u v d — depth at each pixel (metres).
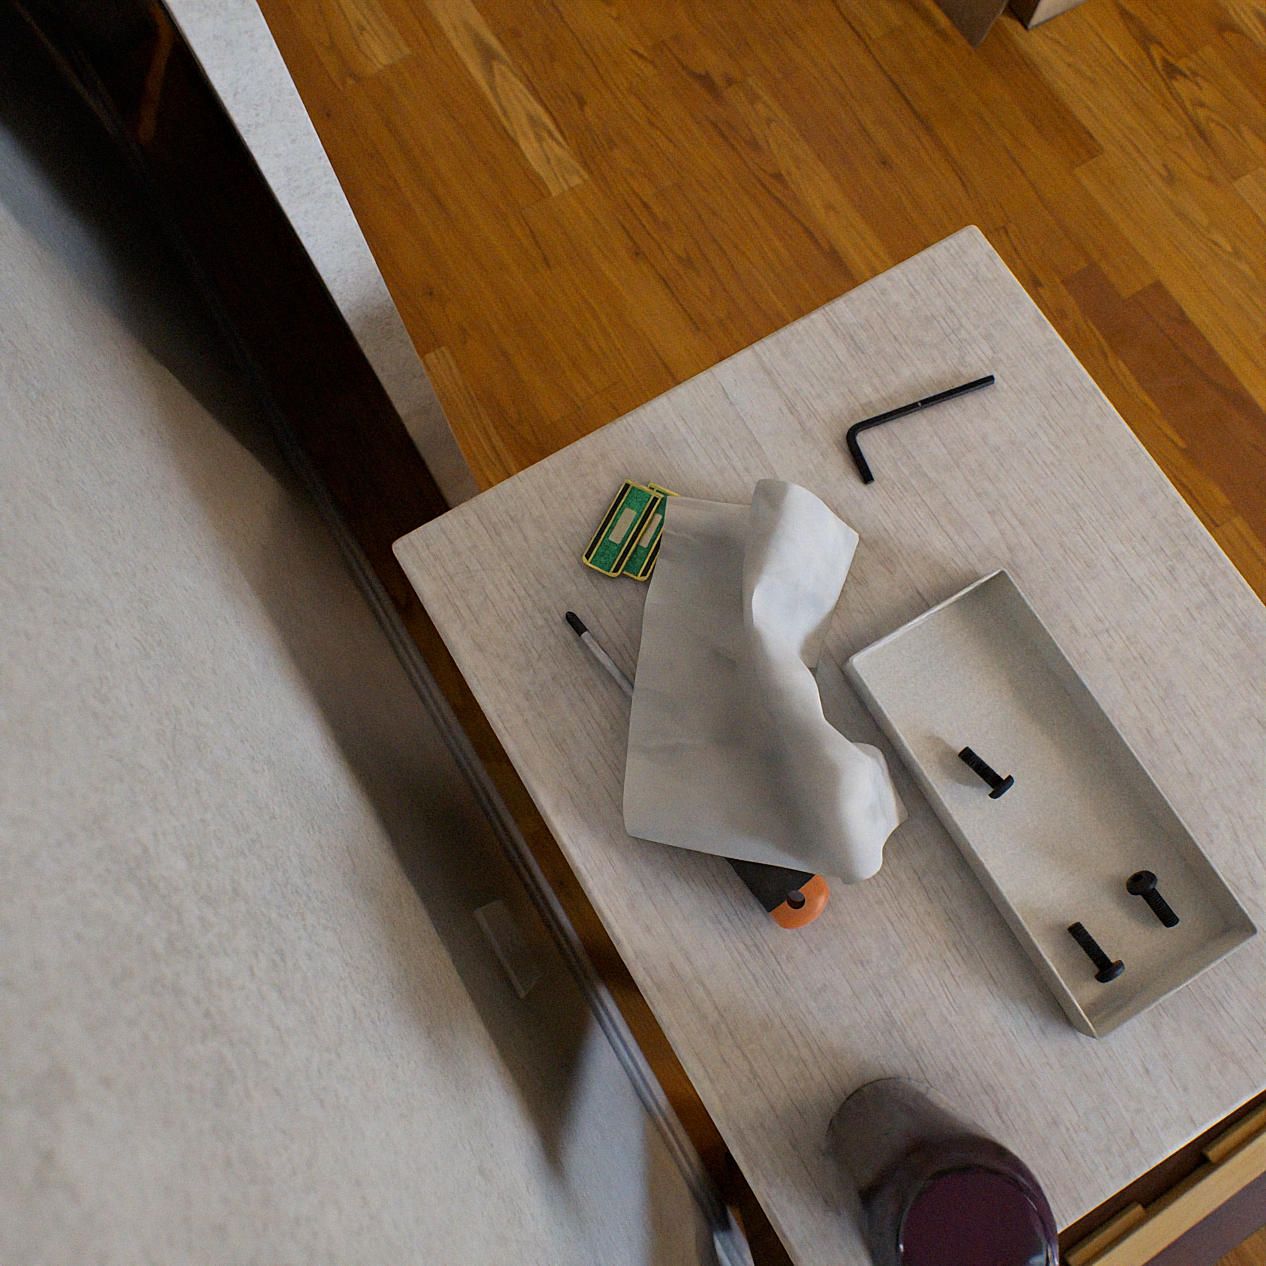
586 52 1.323
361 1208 0.286
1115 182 1.277
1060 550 0.530
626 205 1.271
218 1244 0.215
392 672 0.945
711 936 0.486
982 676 0.513
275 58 0.444
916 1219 0.361
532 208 1.271
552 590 0.526
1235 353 1.223
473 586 0.526
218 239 1.262
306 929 0.366
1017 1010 0.478
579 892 1.081
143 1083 0.221
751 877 0.467
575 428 1.203
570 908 1.077
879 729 0.509
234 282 1.248
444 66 1.319
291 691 0.539
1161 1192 0.994
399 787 0.674
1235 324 1.232
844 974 0.482
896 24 1.332
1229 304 1.238
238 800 0.373
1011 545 0.531
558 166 1.284
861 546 0.531
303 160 0.503
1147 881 0.474
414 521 1.177
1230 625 0.521
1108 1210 0.990
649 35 1.329
